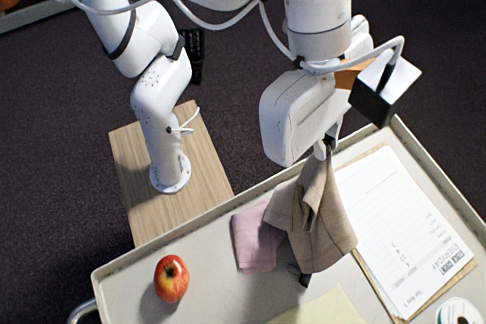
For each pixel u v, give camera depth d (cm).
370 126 82.4
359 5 253.5
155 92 73.9
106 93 207.4
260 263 67.3
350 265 68.0
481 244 69.9
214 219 73.1
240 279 66.8
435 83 212.7
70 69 218.5
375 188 75.6
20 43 232.5
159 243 69.2
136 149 104.8
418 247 68.6
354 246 51.1
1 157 183.8
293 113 37.0
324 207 50.4
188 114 111.8
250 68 217.9
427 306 63.4
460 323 61.8
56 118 197.7
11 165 181.2
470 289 65.2
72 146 187.5
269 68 218.0
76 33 237.0
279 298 64.9
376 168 78.2
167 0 255.5
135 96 74.0
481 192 172.8
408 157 81.2
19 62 222.6
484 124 195.9
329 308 63.4
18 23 231.9
